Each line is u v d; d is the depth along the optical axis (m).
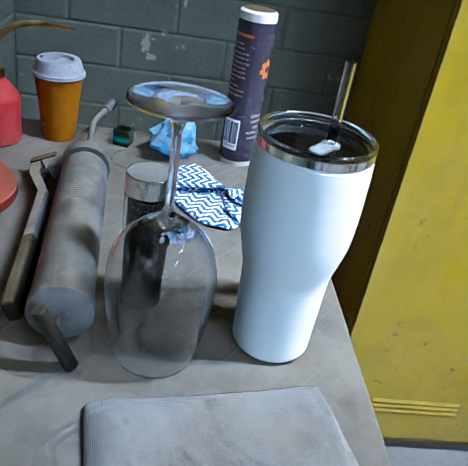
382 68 1.303
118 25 1.403
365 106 1.393
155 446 0.443
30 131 0.913
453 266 1.247
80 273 0.525
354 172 0.437
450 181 1.140
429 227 1.193
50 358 0.512
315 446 0.463
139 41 1.424
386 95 1.261
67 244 0.553
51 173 0.763
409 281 1.263
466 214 1.181
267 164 0.447
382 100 1.282
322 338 0.588
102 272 0.629
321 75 1.487
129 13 1.389
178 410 0.474
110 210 0.743
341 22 1.421
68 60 0.864
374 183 1.278
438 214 1.178
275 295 0.500
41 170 0.767
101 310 0.576
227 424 0.471
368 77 1.393
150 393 0.494
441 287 1.275
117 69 1.458
